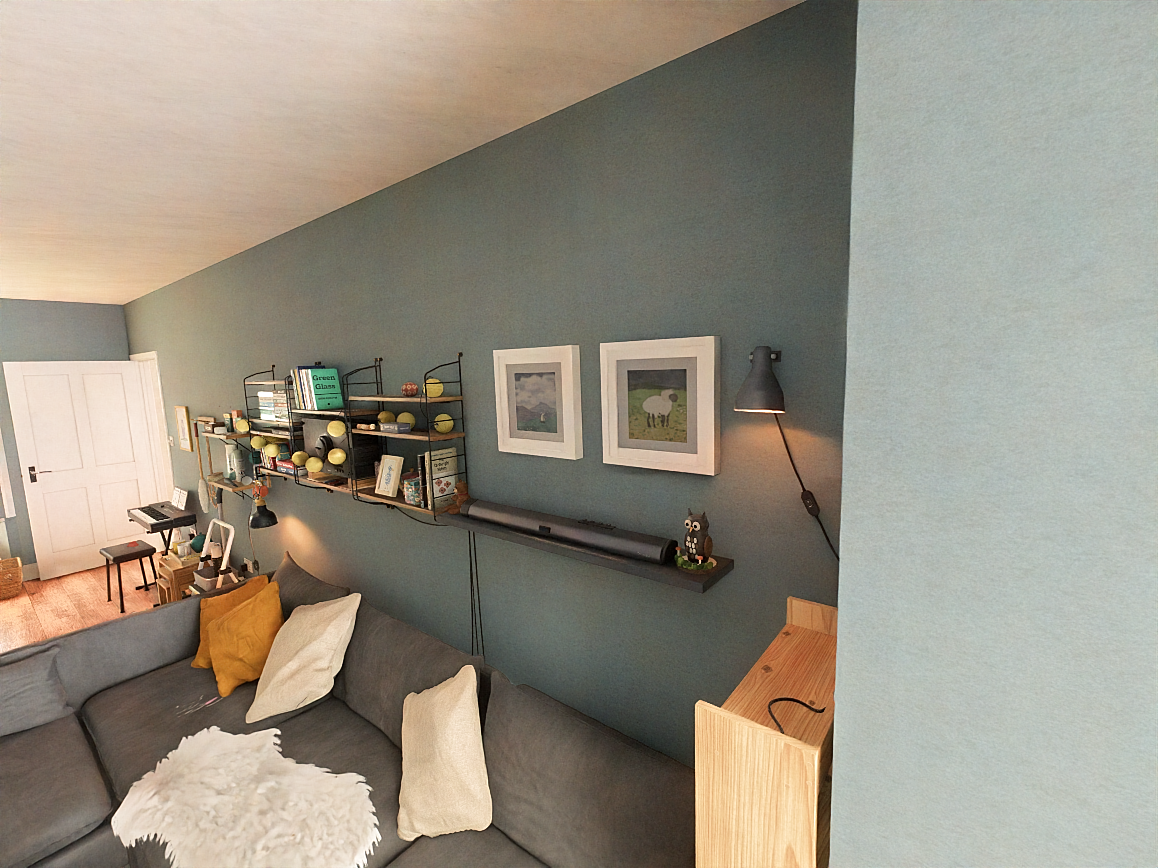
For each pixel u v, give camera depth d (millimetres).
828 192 1138
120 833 1664
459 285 1951
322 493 2896
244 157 1831
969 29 555
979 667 617
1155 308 495
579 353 1627
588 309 1586
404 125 1631
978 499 599
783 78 1167
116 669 2470
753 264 1258
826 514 1221
